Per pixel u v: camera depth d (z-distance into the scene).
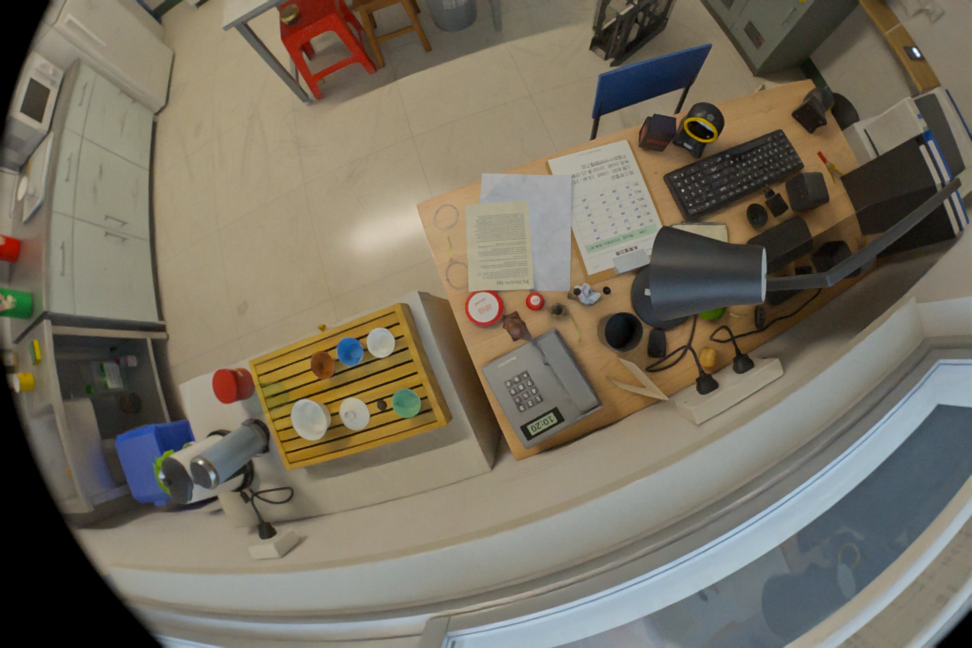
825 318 0.800
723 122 0.839
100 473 0.698
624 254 0.894
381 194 1.670
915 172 0.700
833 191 0.966
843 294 0.894
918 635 0.073
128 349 1.260
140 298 1.306
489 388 0.824
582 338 0.855
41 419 0.629
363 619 0.378
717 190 0.916
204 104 1.735
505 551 0.442
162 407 1.226
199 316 1.499
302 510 0.719
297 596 0.393
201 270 1.546
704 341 0.865
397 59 1.818
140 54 1.407
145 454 0.831
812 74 1.883
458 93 1.787
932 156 0.665
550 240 0.895
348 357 0.745
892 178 0.781
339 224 1.633
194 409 0.744
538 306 0.812
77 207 0.959
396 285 1.594
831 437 0.462
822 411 0.499
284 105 1.745
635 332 0.817
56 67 0.813
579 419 0.739
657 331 0.853
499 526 0.469
